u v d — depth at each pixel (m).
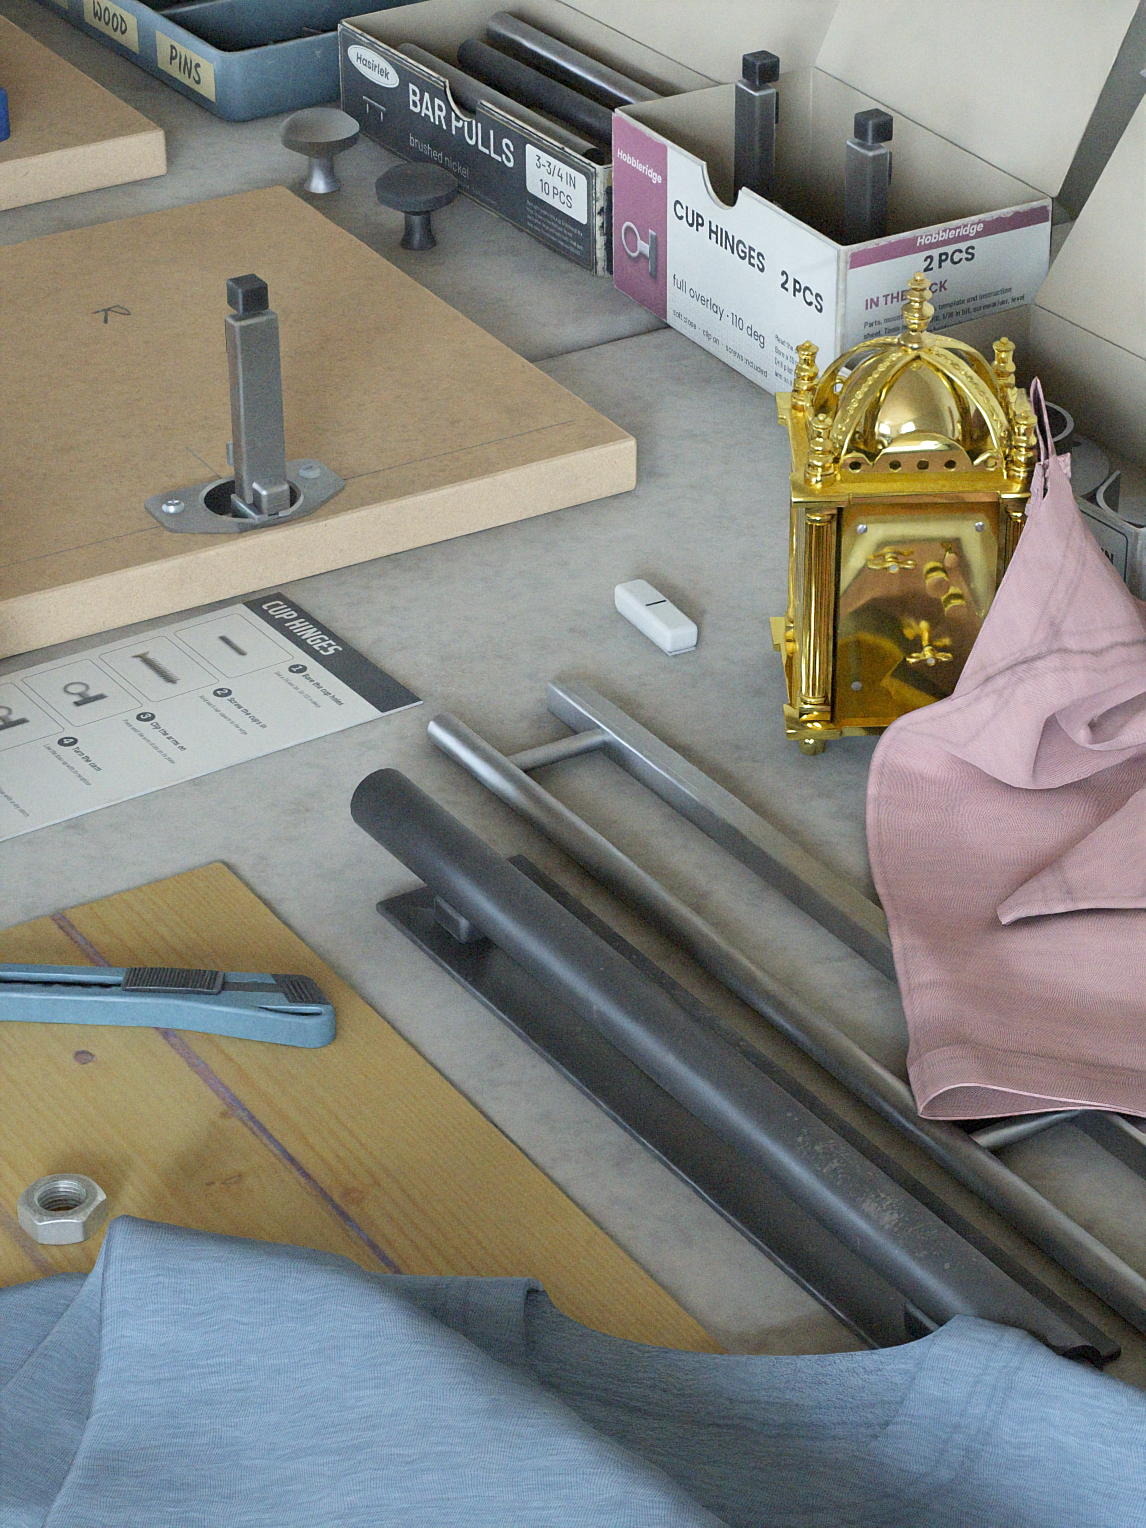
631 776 1.134
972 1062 0.975
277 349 1.210
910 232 1.305
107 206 1.511
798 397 1.140
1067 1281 0.929
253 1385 0.860
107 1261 0.886
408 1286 0.911
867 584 1.115
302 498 1.243
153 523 1.234
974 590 1.117
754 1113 0.940
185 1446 0.852
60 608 1.200
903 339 1.106
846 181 1.345
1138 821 1.076
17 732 1.157
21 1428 0.867
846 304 1.303
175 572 1.215
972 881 1.079
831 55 1.435
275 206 1.459
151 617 1.219
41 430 1.294
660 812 1.116
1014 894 1.054
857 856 1.095
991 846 1.093
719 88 1.424
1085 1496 0.836
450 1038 1.019
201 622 1.215
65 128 1.530
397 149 1.549
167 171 1.542
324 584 1.239
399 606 1.226
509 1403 0.835
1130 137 1.318
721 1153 0.969
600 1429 0.877
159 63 1.618
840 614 1.120
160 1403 0.863
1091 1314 0.918
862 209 1.341
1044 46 1.343
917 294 1.099
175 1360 0.869
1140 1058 0.996
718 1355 0.894
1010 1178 0.947
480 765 1.125
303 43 1.583
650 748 1.134
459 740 1.135
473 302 1.429
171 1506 0.836
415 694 1.177
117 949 1.054
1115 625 1.103
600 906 1.074
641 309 1.424
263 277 1.402
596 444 1.281
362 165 1.545
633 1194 0.960
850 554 1.110
